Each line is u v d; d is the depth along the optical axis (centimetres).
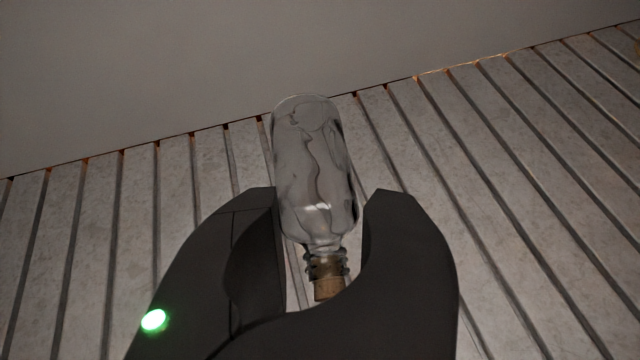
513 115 45.8
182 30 36.4
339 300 8.0
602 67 49.6
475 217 37.8
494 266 35.2
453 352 6.9
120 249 38.9
